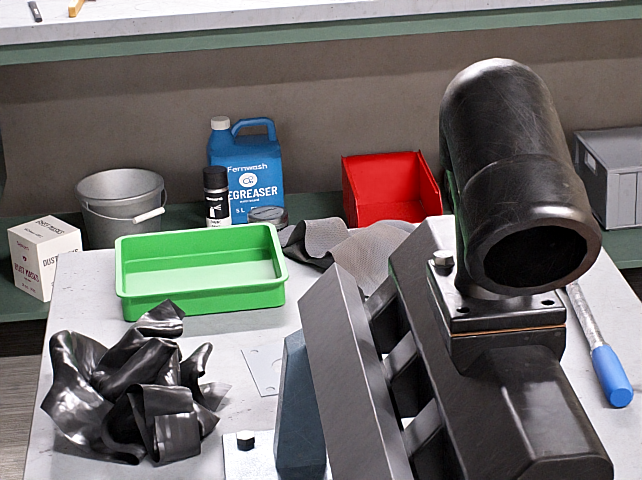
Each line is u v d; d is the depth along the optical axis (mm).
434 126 4039
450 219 1491
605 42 3994
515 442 1103
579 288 1833
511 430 1118
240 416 1627
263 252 2029
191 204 4003
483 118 1138
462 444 1162
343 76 3957
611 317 1805
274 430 1572
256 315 1858
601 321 1797
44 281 3455
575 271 1123
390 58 3950
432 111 4021
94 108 3921
